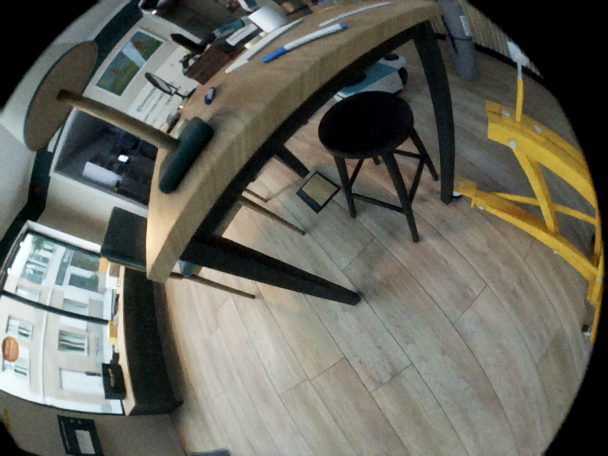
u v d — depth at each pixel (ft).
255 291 3.786
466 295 1.733
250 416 3.156
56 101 0.208
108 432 2.927
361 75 2.419
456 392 1.471
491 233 1.600
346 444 2.061
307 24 0.660
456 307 1.788
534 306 1.004
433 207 2.188
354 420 2.142
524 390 0.763
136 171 12.764
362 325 2.494
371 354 2.314
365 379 2.259
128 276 6.151
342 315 2.699
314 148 3.753
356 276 2.709
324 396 2.511
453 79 1.869
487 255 1.615
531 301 1.054
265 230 4.005
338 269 2.901
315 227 3.310
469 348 1.549
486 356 1.359
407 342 2.075
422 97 2.385
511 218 1.211
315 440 2.341
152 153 15.744
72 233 6.222
